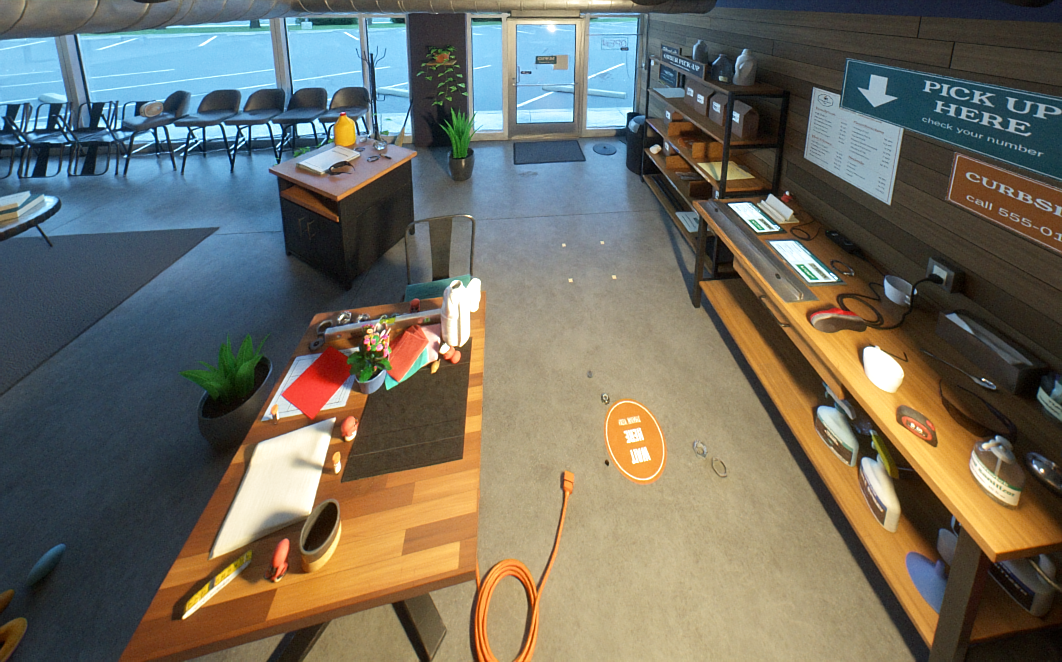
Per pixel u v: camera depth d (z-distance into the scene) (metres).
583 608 0.963
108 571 1.021
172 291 1.989
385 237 2.240
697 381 1.537
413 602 0.951
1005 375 0.971
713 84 2.026
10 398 1.457
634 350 1.671
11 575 1.013
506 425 1.375
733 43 2.382
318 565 0.714
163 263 2.186
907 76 1.314
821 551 1.065
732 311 1.695
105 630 0.926
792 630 0.932
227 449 1.297
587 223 2.612
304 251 2.162
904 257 1.328
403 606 0.955
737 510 1.150
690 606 0.968
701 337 1.737
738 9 2.328
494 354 1.648
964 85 1.146
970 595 0.743
